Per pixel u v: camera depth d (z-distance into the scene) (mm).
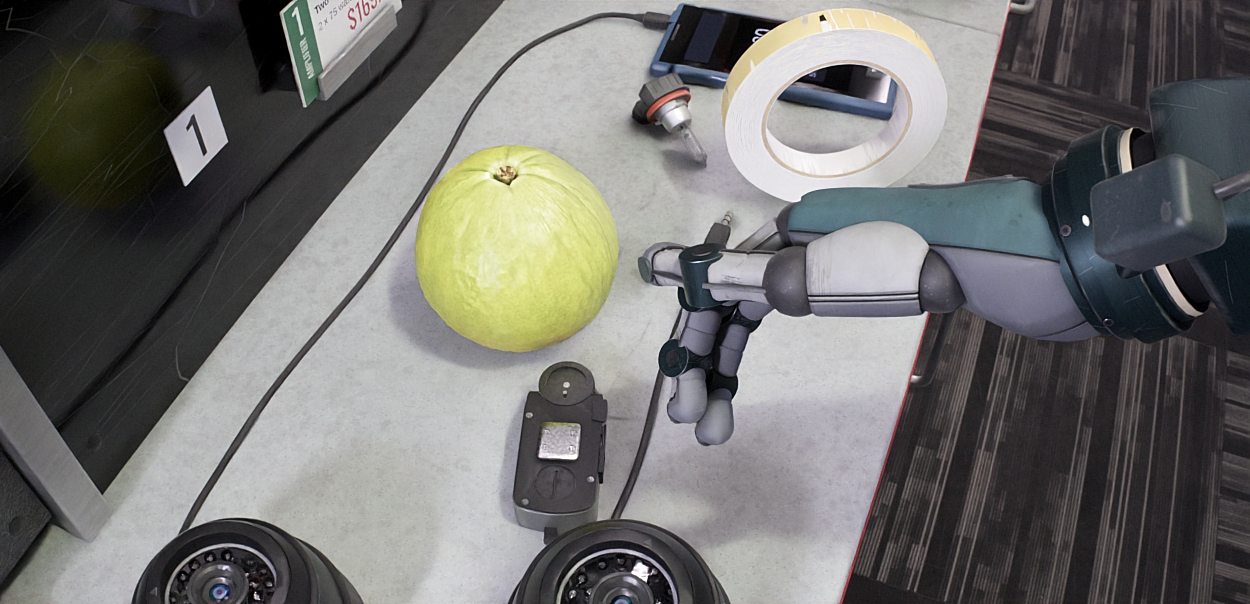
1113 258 226
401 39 635
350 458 503
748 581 461
